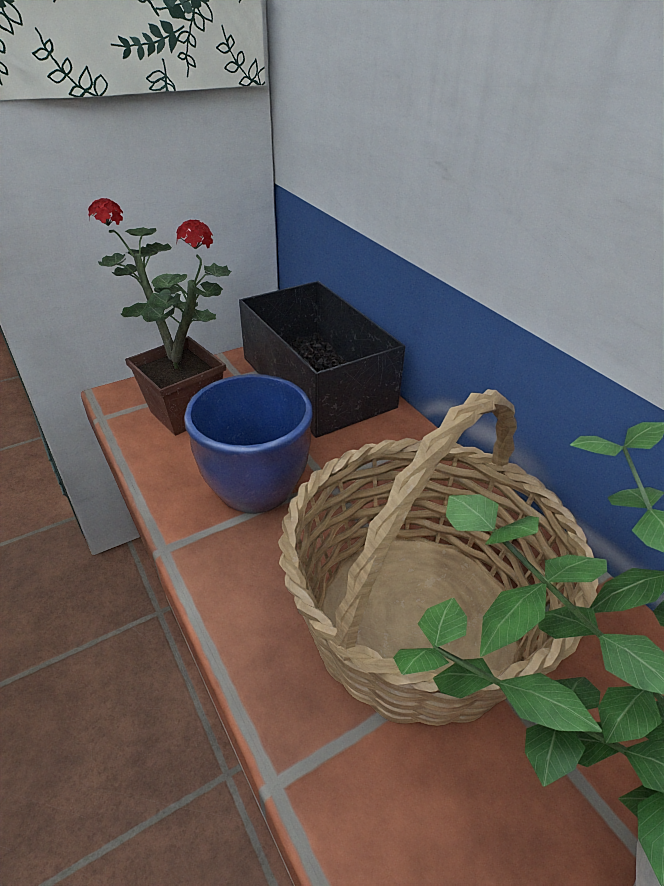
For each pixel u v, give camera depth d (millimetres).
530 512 454
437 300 614
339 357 769
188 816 750
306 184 773
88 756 803
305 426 508
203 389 546
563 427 518
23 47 604
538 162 452
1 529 1119
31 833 731
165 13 643
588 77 396
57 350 815
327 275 804
